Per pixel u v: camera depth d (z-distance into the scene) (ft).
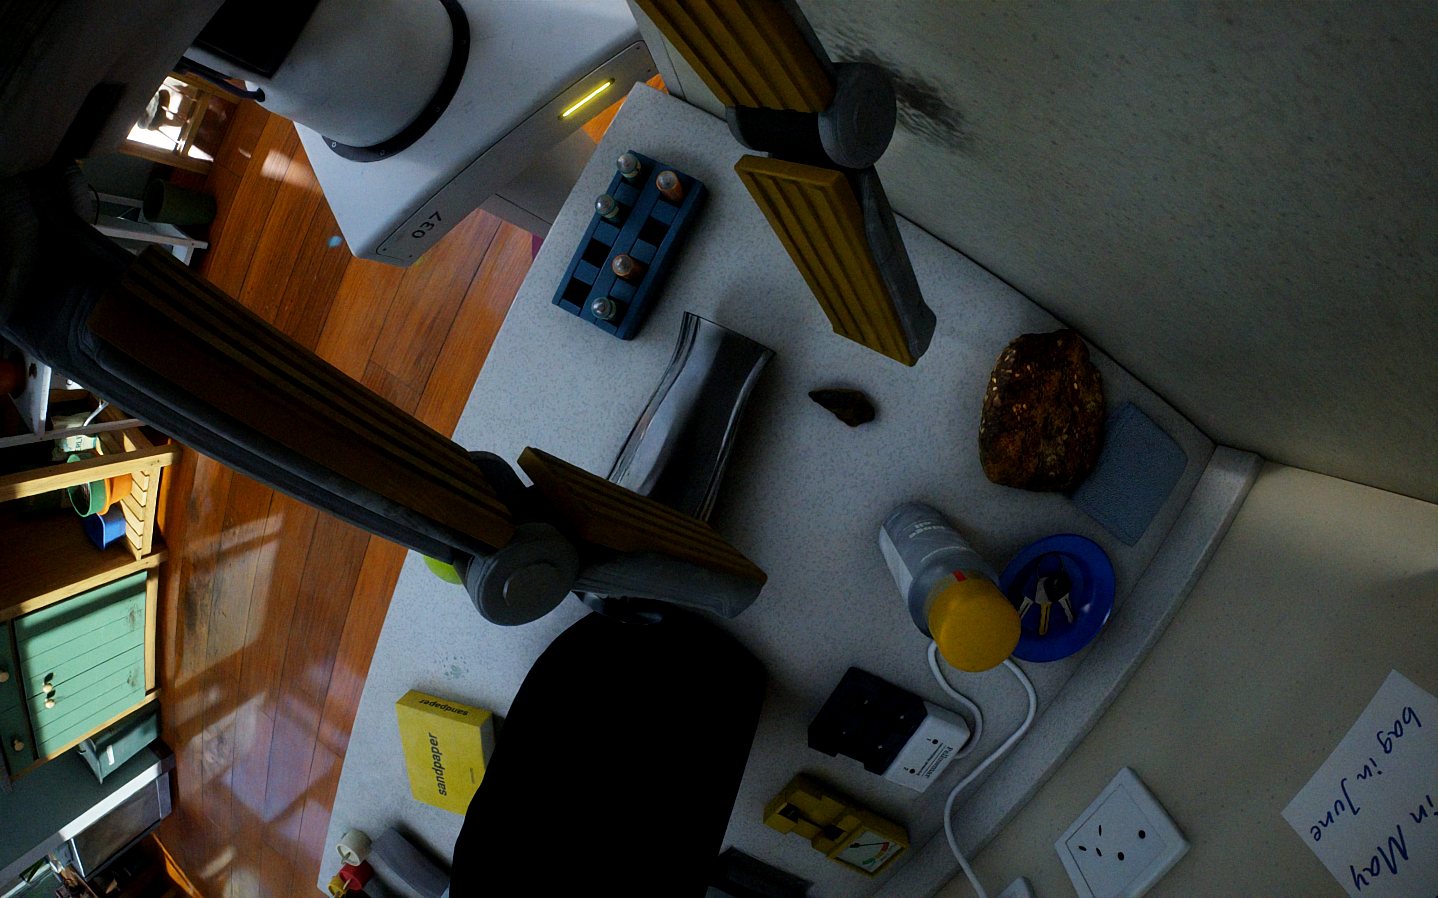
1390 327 0.433
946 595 0.882
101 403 4.298
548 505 0.308
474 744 1.451
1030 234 0.950
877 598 1.387
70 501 4.147
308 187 4.234
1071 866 0.975
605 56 1.209
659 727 0.994
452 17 1.191
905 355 0.408
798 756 1.467
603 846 0.745
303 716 5.050
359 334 4.369
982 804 1.378
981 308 1.274
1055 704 1.365
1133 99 0.471
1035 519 1.328
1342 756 0.581
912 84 0.713
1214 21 0.313
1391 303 0.405
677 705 1.068
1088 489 1.272
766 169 0.299
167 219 3.815
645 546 0.297
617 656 1.124
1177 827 0.817
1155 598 1.226
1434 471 0.548
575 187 1.311
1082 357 1.160
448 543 0.211
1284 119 0.344
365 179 1.271
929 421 1.319
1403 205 0.300
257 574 4.836
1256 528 1.042
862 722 1.374
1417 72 0.199
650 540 0.298
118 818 4.489
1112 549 1.320
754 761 1.480
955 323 1.284
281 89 0.903
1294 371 0.694
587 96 1.320
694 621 1.387
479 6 1.186
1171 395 1.209
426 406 4.396
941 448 1.325
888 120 0.269
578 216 1.321
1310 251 0.458
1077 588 1.325
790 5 0.200
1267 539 0.995
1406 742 0.479
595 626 1.244
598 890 0.678
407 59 1.050
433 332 4.307
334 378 0.204
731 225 1.296
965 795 1.449
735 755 1.084
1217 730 0.874
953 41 0.568
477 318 4.261
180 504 4.851
